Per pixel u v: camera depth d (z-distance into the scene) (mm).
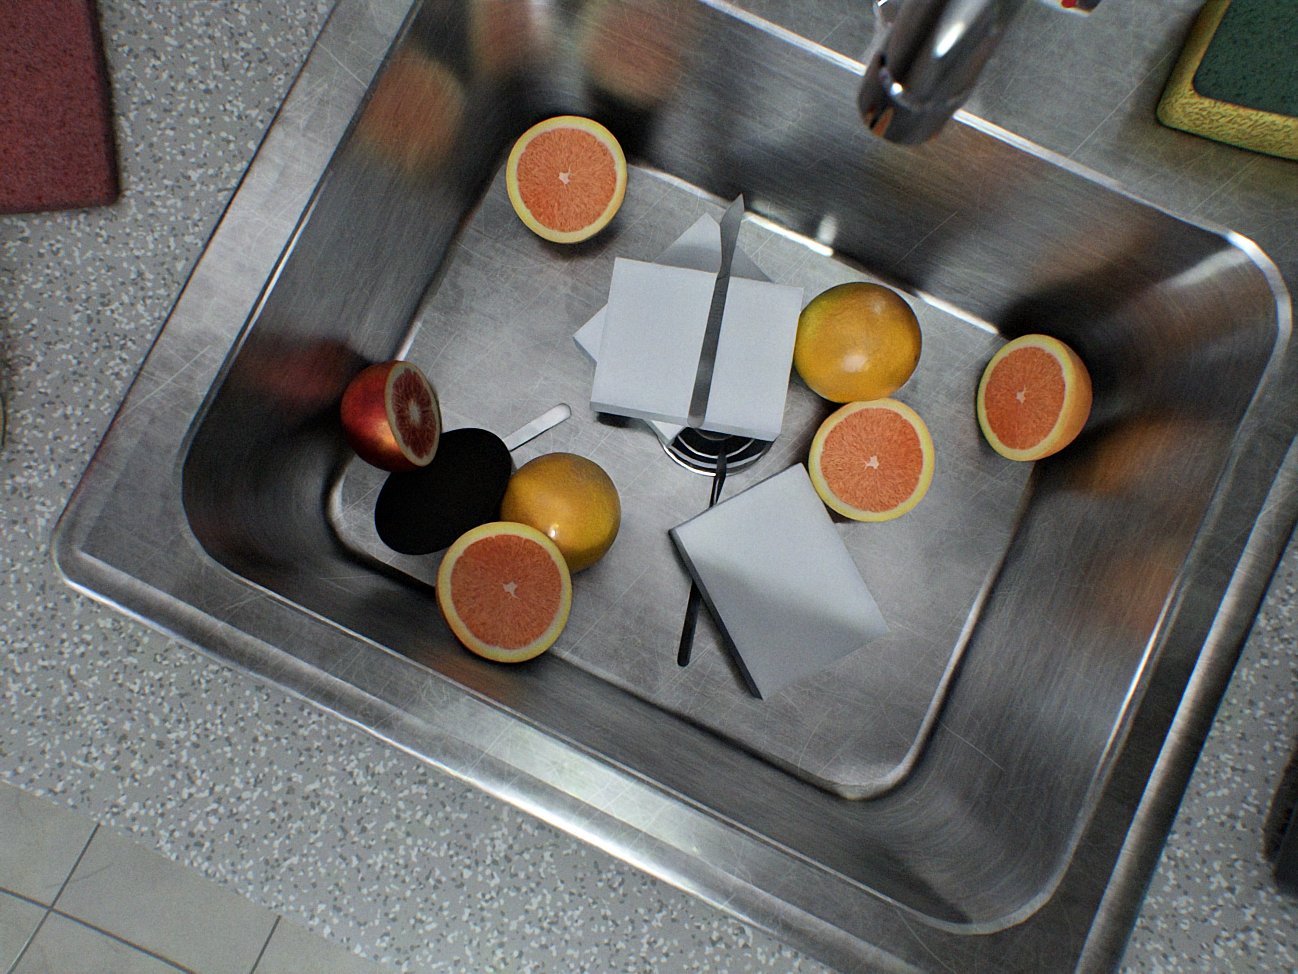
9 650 413
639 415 560
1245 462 421
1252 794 410
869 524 591
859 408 553
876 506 557
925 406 598
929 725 577
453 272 605
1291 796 410
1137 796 407
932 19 180
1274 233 432
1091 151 435
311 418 526
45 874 1271
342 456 588
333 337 508
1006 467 595
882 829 520
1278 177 434
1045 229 487
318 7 443
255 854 405
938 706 578
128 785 407
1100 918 401
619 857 402
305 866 404
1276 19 406
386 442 530
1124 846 405
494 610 484
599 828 403
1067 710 451
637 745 457
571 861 405
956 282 577
